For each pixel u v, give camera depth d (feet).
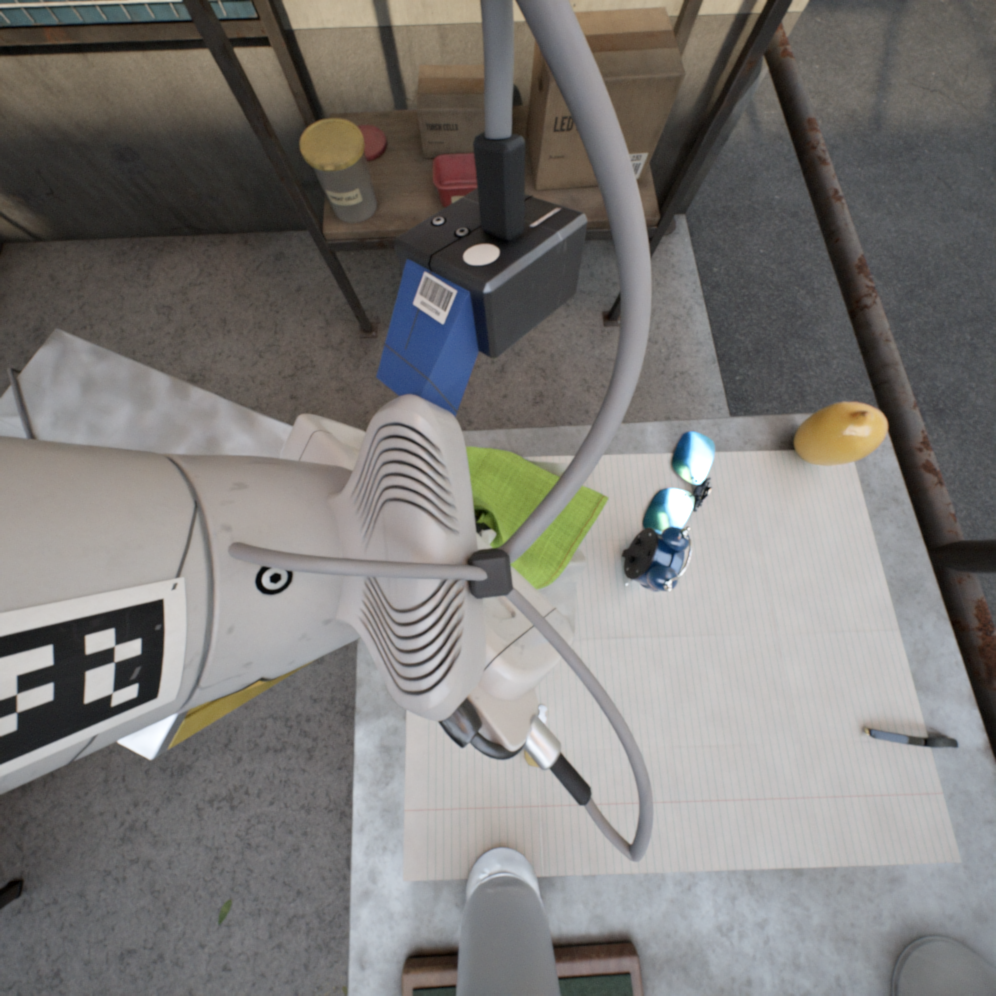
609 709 0.249
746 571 1.050
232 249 3.529
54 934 2.317
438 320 0.284
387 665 0.277
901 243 3.565
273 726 2.588
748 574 1.048
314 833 2.442
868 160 3.808
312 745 2.561
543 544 0.955
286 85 2.492
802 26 4.277
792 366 3.256
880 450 1.136
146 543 0.193
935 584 1.043
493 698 0.360
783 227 3.608
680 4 2.220
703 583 1.042
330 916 2.340
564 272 0.302
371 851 0.896
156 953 2.296
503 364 3.249
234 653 0.235
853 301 1.787
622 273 0.210
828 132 3.896
